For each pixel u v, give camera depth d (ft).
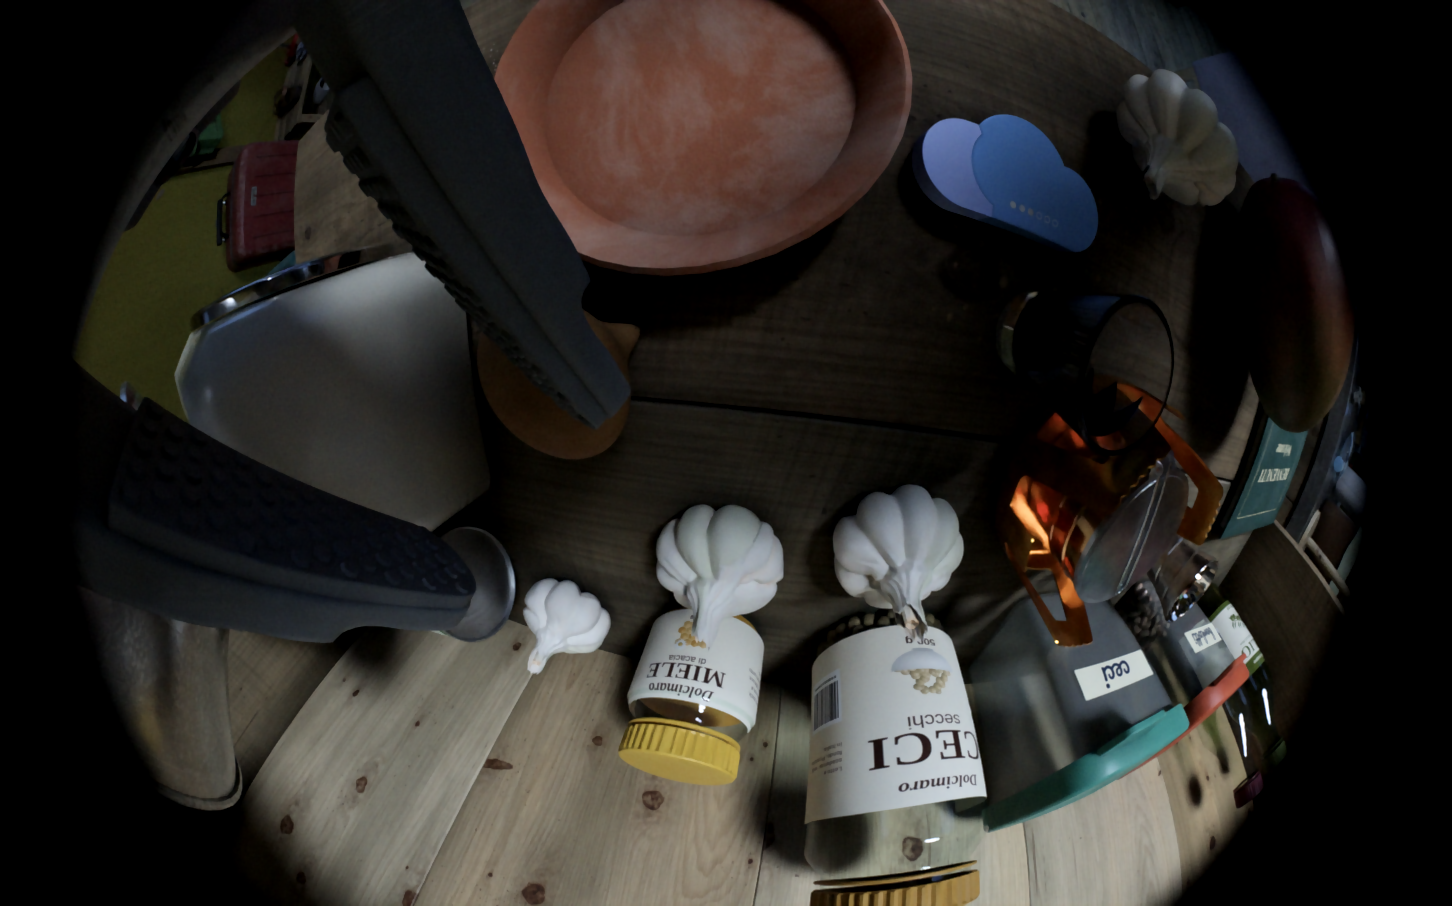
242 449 0.169
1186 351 0.268
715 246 0.347
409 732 0.519
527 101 0.297
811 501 0.537
